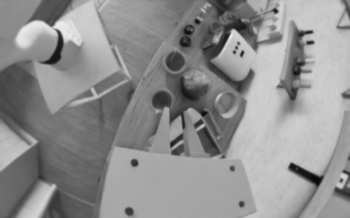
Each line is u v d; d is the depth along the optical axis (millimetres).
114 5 916
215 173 104
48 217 905
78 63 366
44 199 667
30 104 768
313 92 270
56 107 360
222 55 472
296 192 208
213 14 507
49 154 933
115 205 61
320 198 74
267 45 546
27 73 687
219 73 572
